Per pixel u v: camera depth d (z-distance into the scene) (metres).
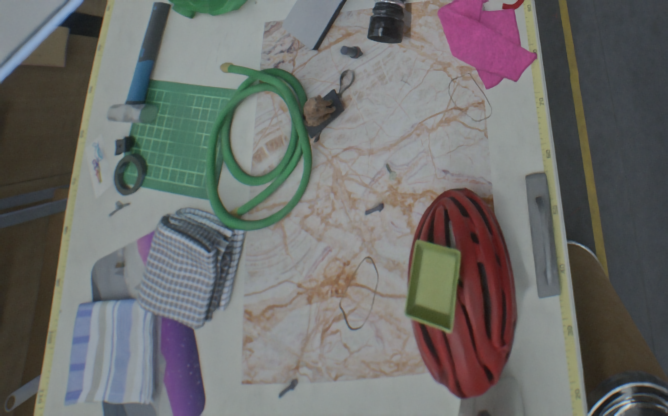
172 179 0.532
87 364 0.427
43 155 1.117
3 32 0.193
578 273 1.033
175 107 0.570
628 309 1.172
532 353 0.466
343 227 0.516
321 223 0.517
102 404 0.424
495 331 0.370
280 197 0.528
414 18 0.623
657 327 1.151
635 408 0.603
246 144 0.556
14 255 0.976
